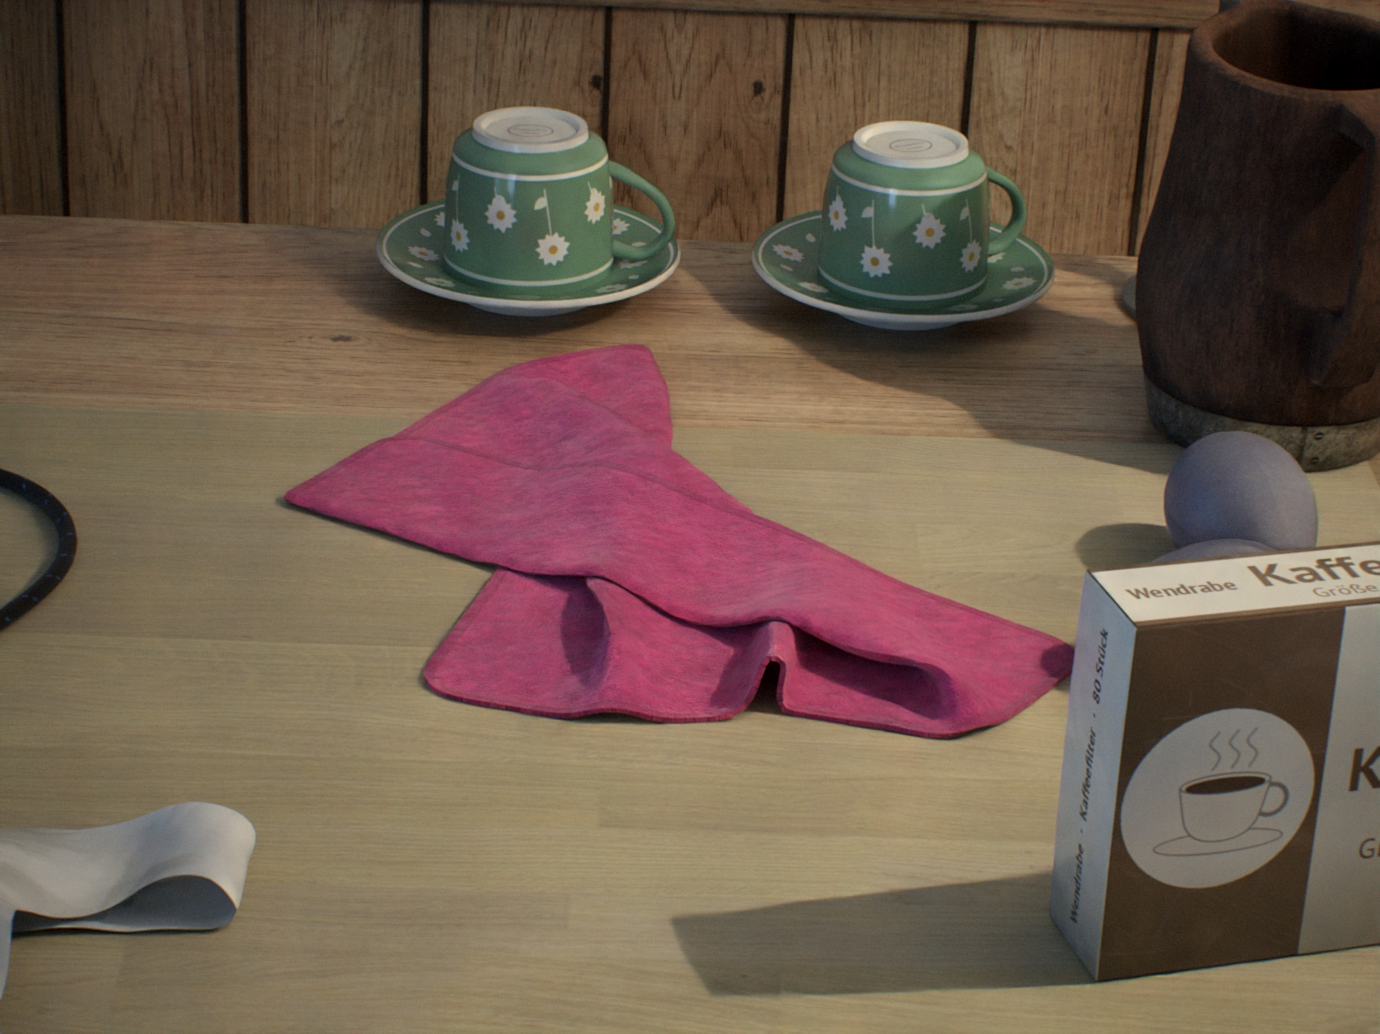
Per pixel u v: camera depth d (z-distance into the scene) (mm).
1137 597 1100
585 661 1320
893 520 1451
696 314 1647
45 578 1353
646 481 1435
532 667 1314
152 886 1165
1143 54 2099
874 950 1151
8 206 2134
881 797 1242
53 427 1498
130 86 2101
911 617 1359
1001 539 1439
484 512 1430
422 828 1209
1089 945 1140
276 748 1255
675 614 1353
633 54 2096
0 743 1250
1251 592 1107
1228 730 1108
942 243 1621
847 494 1472
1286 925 1151
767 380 1580
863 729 1287
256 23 2085
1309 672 1108
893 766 1263
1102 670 1109
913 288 1627
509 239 1616
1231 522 1373
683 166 2127
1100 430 1545
